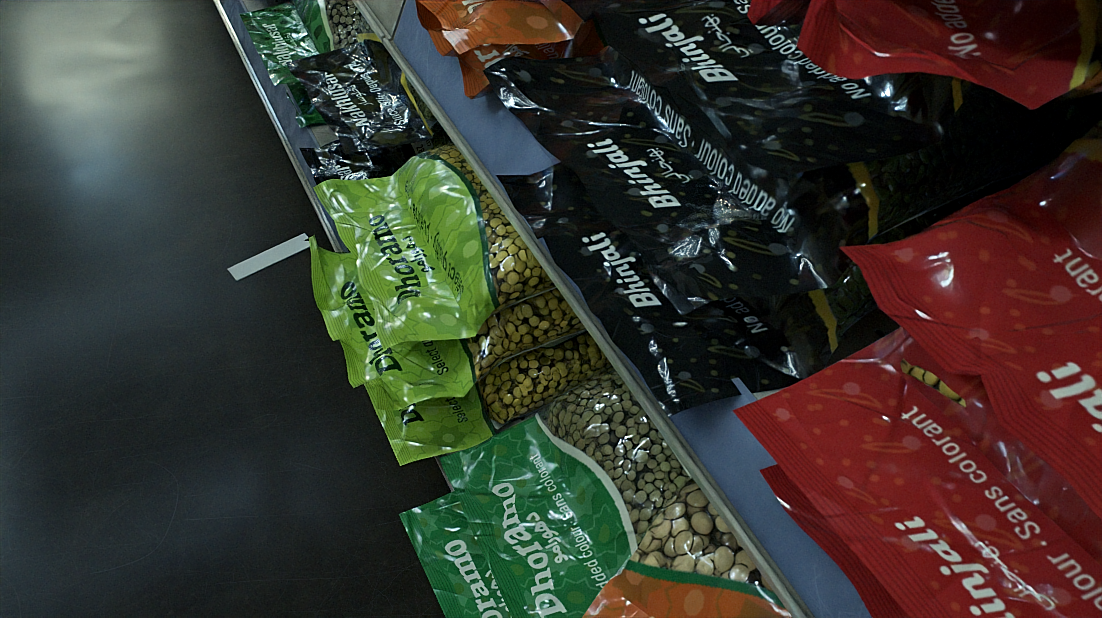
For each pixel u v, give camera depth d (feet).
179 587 2.184
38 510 2.342
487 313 1.634
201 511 2.330
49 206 3.216
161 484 2.390
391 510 2.321
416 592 2.162
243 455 2.449
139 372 2.664
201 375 2.651
